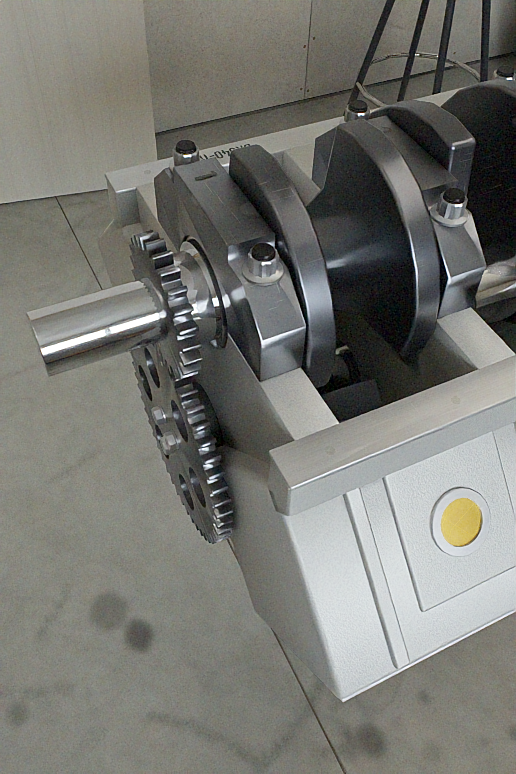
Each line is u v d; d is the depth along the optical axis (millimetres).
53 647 1222
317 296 393
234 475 471
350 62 2380
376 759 1125
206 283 428
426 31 2428
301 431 390
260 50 2202
